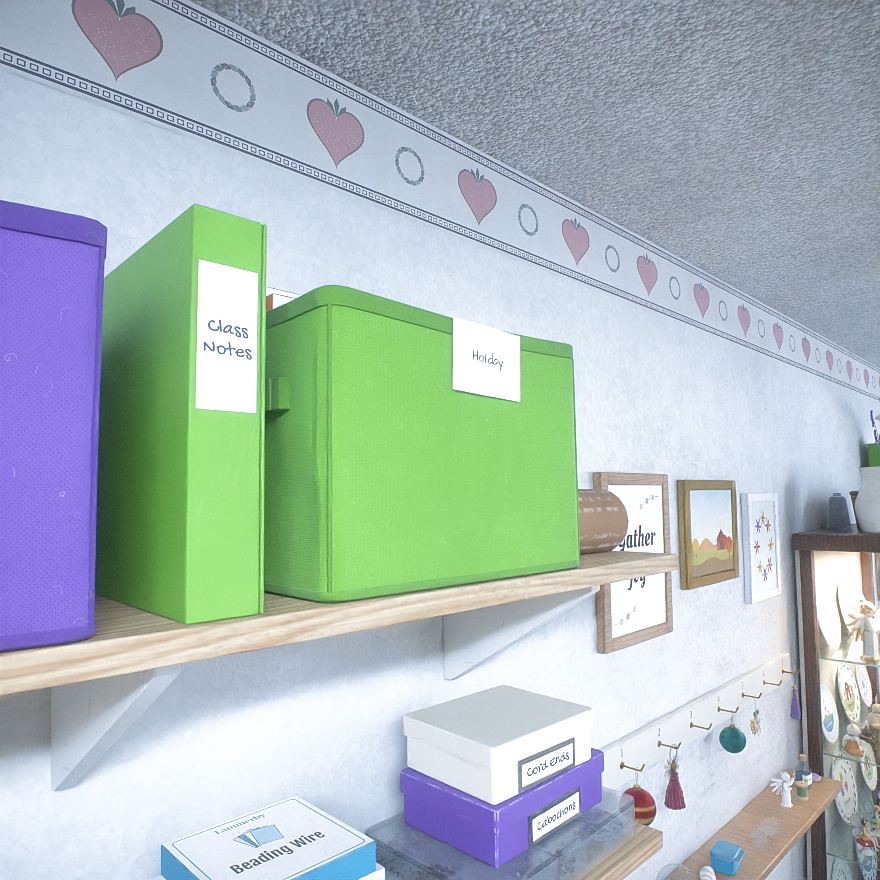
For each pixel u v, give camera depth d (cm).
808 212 117.6
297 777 67.6
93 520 33.3
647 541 119.0
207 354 38.9
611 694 109.8
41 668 30.8
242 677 64.3
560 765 69.0
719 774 136.8
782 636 167.8
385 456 47.7
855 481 228.5
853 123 88.6
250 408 40.6
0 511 30.4
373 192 80.6
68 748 48.4
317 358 45.6
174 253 40.7
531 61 75.8
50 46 55.6
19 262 31.5
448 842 65.7
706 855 125.2
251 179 68.9
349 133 78.5
